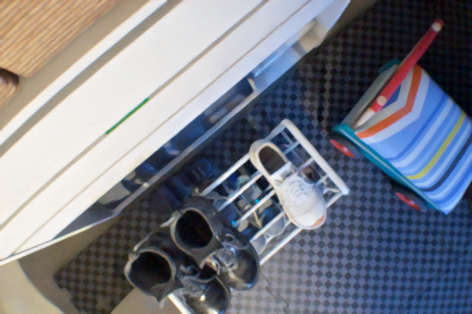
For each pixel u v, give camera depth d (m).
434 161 1.092
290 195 0.918
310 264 1.339
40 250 1.367
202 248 0.781
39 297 1.357
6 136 0.309
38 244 0.790
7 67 0.261
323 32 1.251
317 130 1.363
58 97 0.337
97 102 0.394
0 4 0.202
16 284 1.360
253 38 0.633
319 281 1.336
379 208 1.349
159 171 1.293
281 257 1.340
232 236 0.895
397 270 1.337
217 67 0.622
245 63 0.753
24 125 0.336
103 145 0.536
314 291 1.334
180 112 0.706
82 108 0.379
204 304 0.901
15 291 1.358
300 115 1.366
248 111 1.367
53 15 0.252
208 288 0.907
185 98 0.643
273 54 1.228
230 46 0.573
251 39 0.629
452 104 1.099
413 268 1.337
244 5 0.465
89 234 1.370
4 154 0.334
